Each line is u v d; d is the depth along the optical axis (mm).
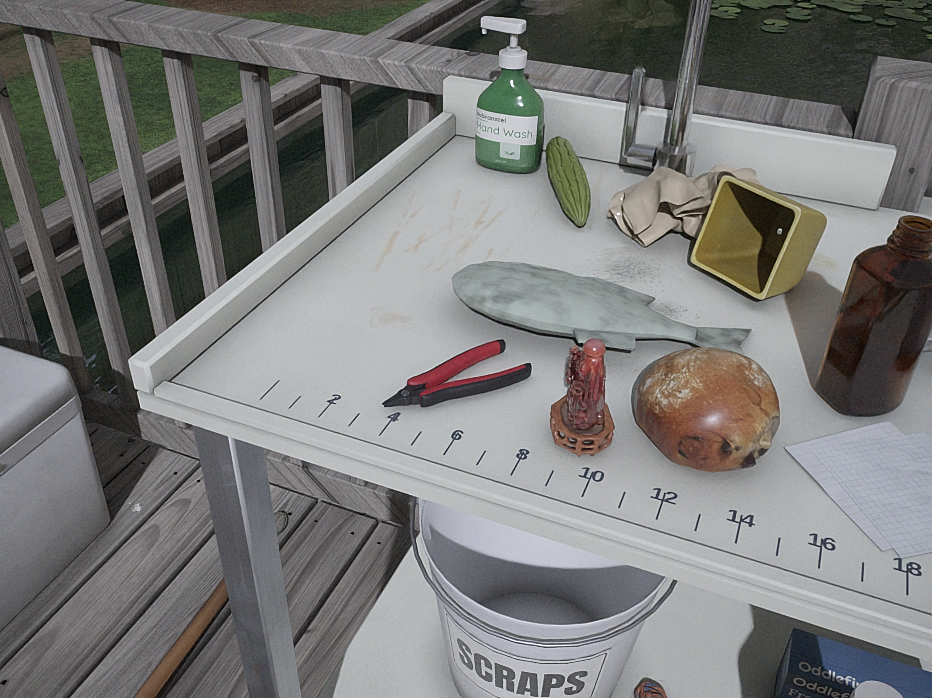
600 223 917
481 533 1163
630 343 697
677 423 597
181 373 690
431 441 631
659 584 929
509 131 984
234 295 734
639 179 1010
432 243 873
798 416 663
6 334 1825
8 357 1574
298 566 1681
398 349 723
